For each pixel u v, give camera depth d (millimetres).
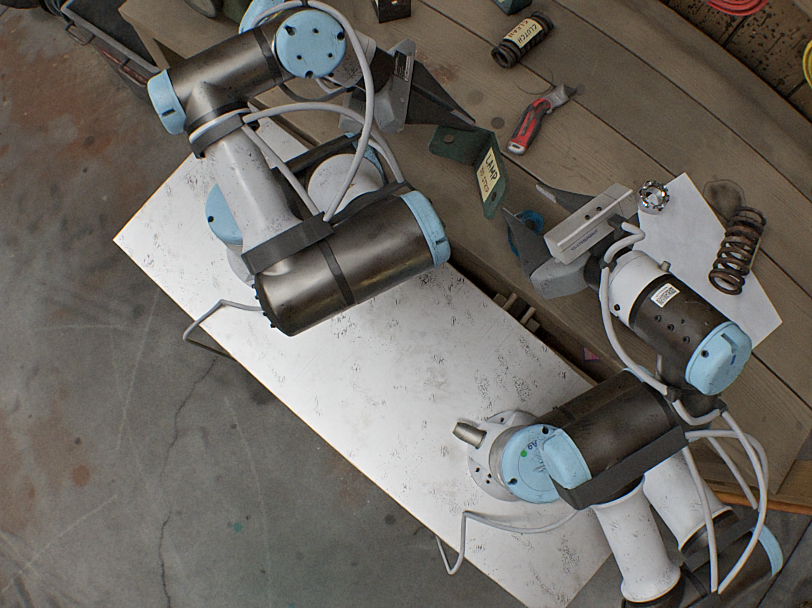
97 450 1709
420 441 897
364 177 684
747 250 924
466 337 921
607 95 980
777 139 981
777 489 889
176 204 941
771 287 939
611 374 1423
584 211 550
